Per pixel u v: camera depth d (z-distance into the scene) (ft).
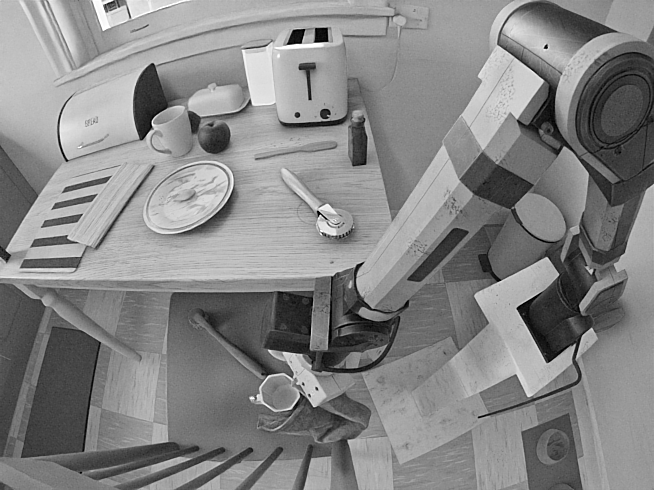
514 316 1.235
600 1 1.641
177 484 2.437
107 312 3.817
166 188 1.742
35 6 1.411
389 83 2.733
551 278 1.342
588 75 0.228
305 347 1.078
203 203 1.666
